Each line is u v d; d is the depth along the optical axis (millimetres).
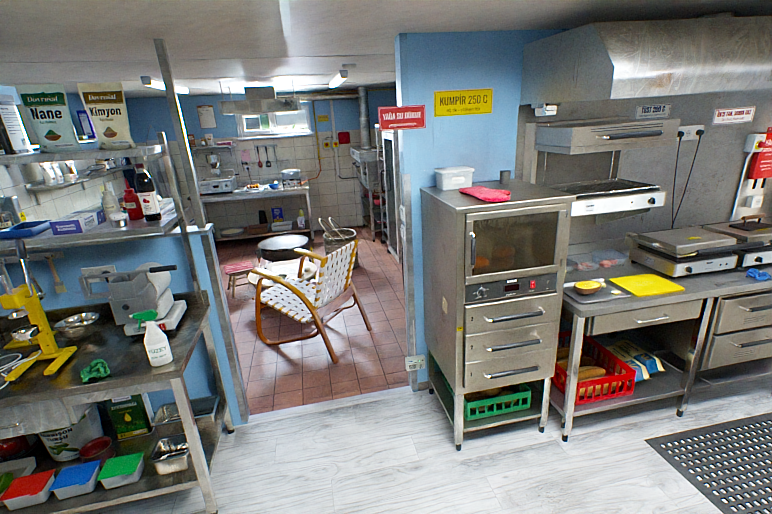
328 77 4129
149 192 1872
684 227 2543
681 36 1699
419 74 2100
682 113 2497
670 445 2246
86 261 2061
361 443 2368
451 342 2081
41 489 1824
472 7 1588
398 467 2196
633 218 2678
